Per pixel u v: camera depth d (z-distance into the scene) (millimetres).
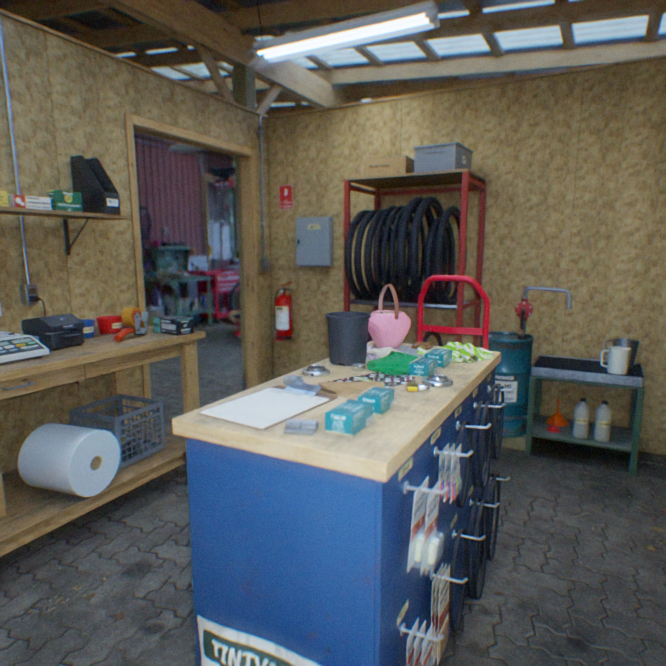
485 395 1906
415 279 3208
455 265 3766
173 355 2739
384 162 3497
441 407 1330
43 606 1923
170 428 3812
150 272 8280
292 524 1134
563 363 3327
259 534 1185
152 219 8503
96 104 2915
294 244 4397
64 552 2261
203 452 1232
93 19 4712
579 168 3298
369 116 3909
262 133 4291
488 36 4287
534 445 3477
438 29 4007
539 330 3558
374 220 3384
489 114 3504
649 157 3115
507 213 3543
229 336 7854
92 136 2908
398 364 1708
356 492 1041
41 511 2189
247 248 4317
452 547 1609
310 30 3131
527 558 2210
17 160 2556
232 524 1221
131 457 2735
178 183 8951
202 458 1236
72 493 2250
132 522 2504
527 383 3379
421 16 2809
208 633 1150
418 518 1136
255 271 4331
